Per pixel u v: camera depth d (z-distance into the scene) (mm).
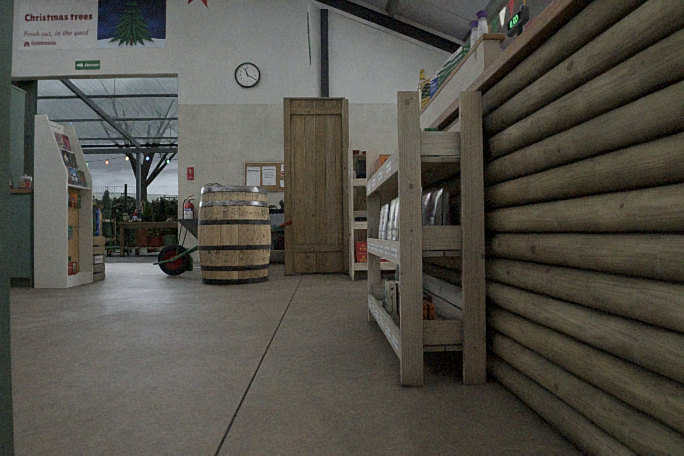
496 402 1170
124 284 4084
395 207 1747
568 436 916
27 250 3828
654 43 687
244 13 7164
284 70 7175
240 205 4000
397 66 7249
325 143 4871
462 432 998
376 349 1734
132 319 2384
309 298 3116
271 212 6404
